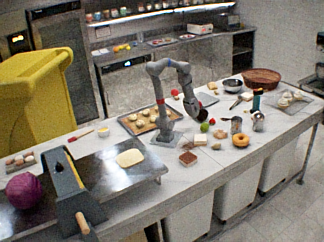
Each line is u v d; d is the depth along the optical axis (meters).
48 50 2.252
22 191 0.950
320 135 2.903
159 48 3.383
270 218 2.004
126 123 1.802
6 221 0.954
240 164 1.489
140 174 1.176
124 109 3.489
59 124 2.360
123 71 3.251
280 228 1.899
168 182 1.285
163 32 4.105
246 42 4.498
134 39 3.894
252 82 2.073
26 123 1.829
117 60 3.142
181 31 4.191
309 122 1.826
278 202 2.138
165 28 4.092
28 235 1.026
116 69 3.191
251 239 1.857
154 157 1.274
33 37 2.536
